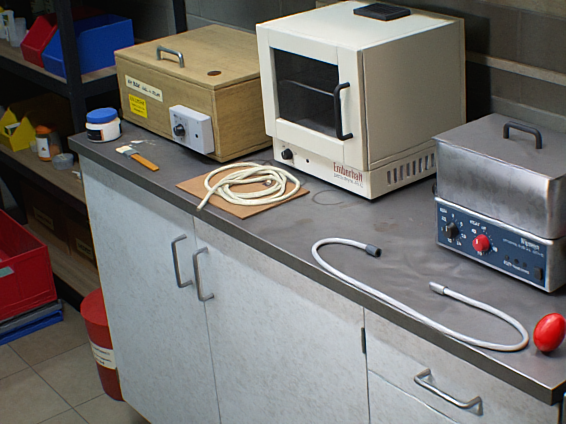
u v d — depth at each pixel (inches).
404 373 65.47
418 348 63.41
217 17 112.89
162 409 100.88
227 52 91.95
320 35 75.78
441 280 65.43
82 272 135.77
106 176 93.52
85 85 112.38
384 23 77.70
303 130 79.70
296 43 76.77
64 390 118.52
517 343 57.93
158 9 122.93
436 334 60.14
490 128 66.96
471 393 60.54
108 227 96.94
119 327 103.01
